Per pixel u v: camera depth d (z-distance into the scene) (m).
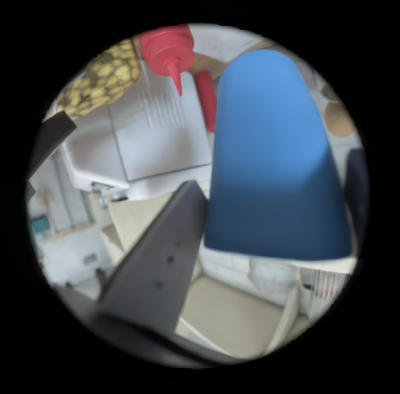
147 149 0.291
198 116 0.387
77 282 1.988
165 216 0.056
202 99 0.415
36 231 1.635
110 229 1.241
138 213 0.696
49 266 1.750
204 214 0.078
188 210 0.067
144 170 0.285
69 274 1.929
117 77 0.136
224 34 0.247
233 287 0.700
